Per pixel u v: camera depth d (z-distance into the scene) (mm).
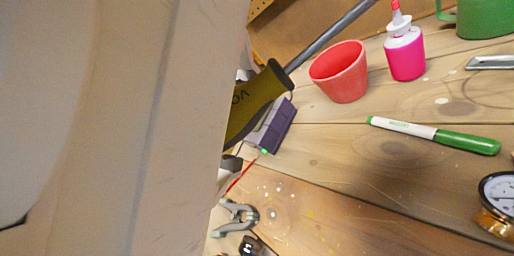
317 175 304
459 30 257
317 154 329
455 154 197
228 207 390
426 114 239
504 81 202
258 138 382
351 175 264
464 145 187
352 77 282
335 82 291
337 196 261
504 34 224
